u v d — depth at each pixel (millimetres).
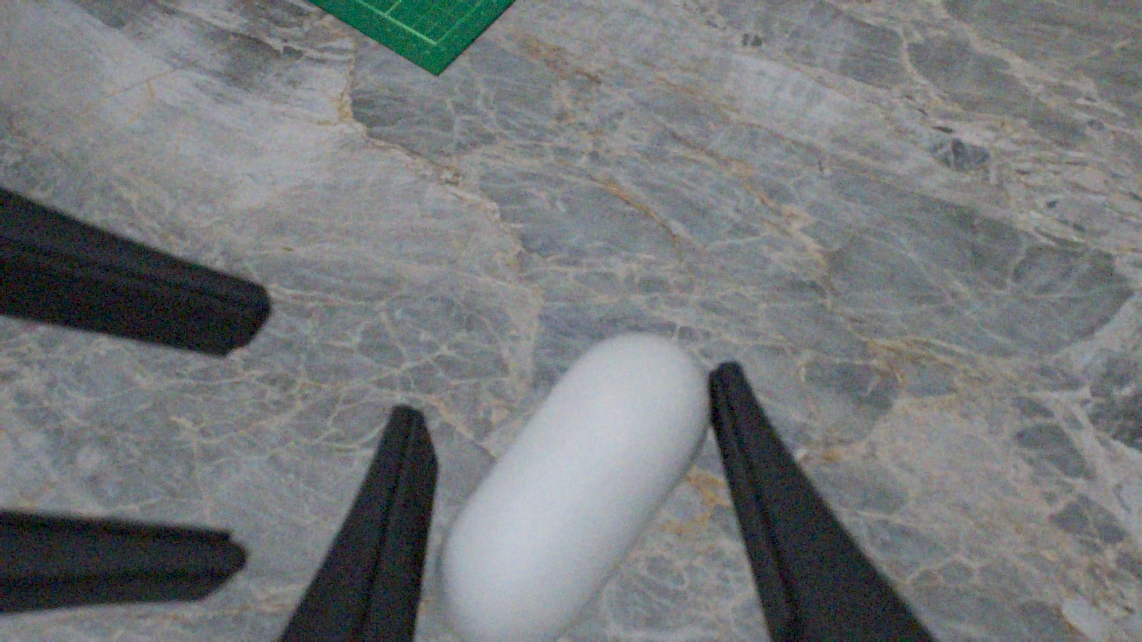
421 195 386
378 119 411
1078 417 297
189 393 356
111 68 457
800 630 78
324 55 437
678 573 293
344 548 94
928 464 297
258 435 342
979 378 309
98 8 482
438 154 395
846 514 294
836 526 87
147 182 415
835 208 350
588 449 99
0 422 364
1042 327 314
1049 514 284
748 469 97
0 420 364
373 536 95
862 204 349
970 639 271
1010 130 355
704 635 283
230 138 420
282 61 440
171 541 76
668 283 346
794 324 329
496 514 99
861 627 76
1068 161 344
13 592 69
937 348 316
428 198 384
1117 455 289
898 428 305
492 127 398
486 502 101
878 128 365
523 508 98
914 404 308
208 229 395
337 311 364
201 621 311
